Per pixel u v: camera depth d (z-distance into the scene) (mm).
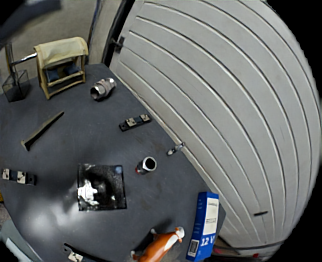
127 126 315
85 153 235
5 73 248
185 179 315
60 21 337
